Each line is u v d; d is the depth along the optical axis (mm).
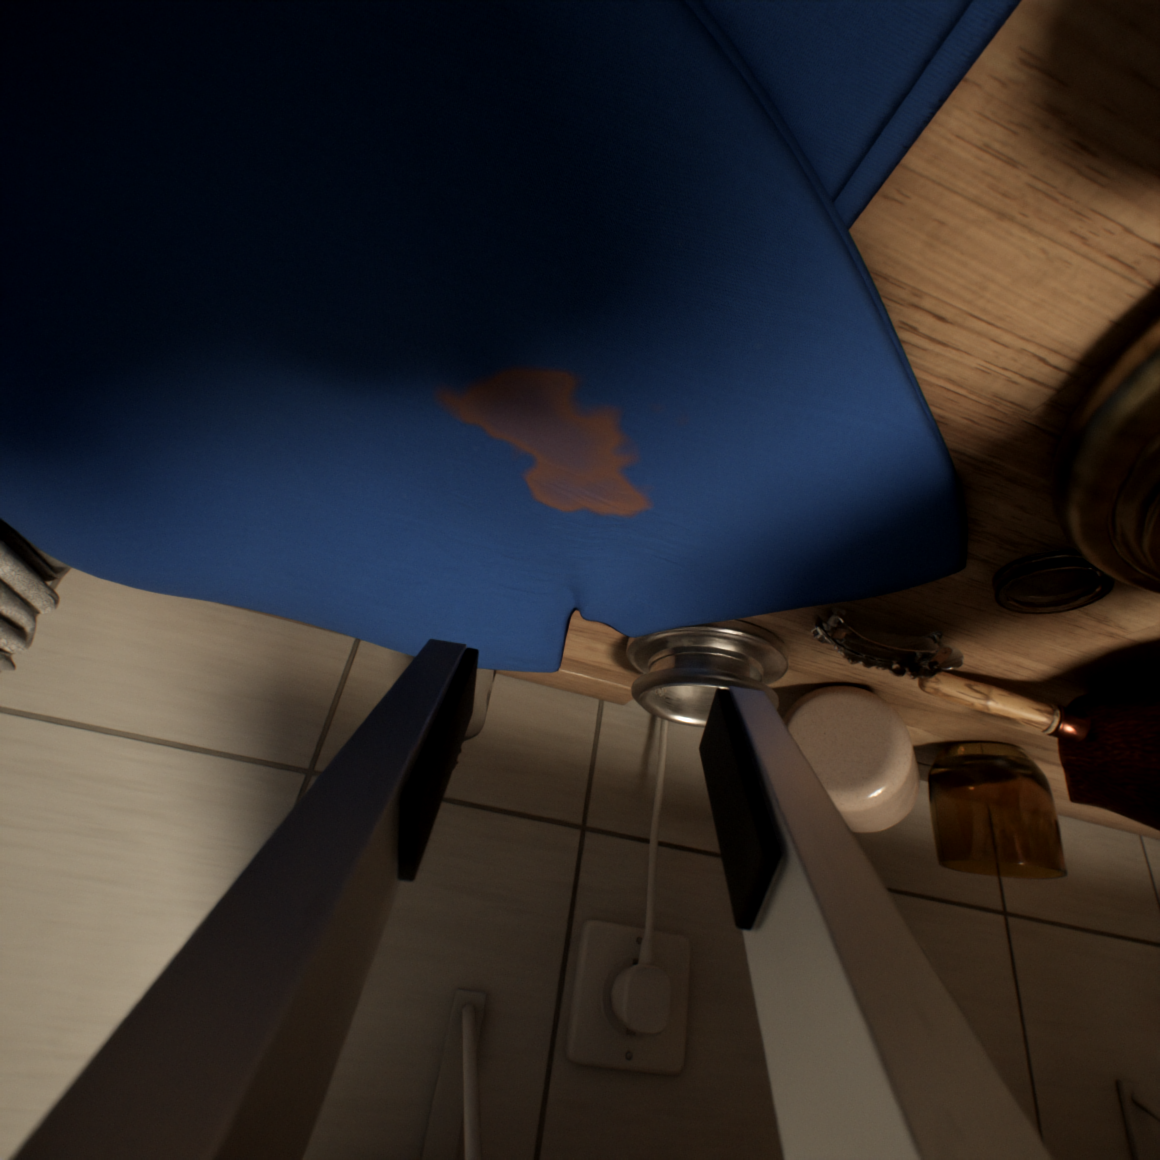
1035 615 290
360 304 169
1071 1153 466
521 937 411
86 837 362
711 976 438
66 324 179
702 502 234
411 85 121
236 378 202
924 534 234
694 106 120
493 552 268
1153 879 606
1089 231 142
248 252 160
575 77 118
